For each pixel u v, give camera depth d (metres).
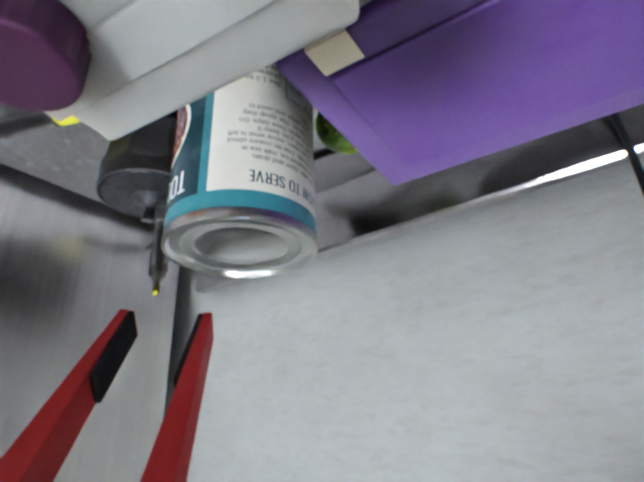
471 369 0.417
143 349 0.589
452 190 0.454
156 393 0.587
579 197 0.408
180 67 0.121
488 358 0.411
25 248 0.507
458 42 0.225
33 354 0.484
